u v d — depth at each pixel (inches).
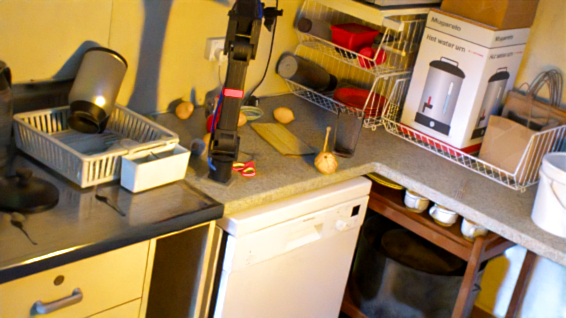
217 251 87.07
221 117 84.47
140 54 97.45
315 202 93.17
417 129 109.89
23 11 84.21
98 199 79.00
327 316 106.06
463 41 103.11
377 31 114.03
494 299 119.13
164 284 90.15
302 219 92.43
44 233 71.42
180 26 100.34
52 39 87.92
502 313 118.62
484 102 105.68
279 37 114.66
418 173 100.14
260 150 97.70
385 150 105.55
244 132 102.31
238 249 85.70
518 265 115.59
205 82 107.35
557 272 111.80
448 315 108.58
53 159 82.33
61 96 91.06
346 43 111.78
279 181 90.23
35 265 67.42
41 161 83.49
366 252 110.83
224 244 86.24
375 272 109.22
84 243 70.64
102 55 88.87
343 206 97.88
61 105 91.53
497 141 102.58
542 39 107.99
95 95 86.49
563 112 103.48
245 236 85.82
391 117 118.82
